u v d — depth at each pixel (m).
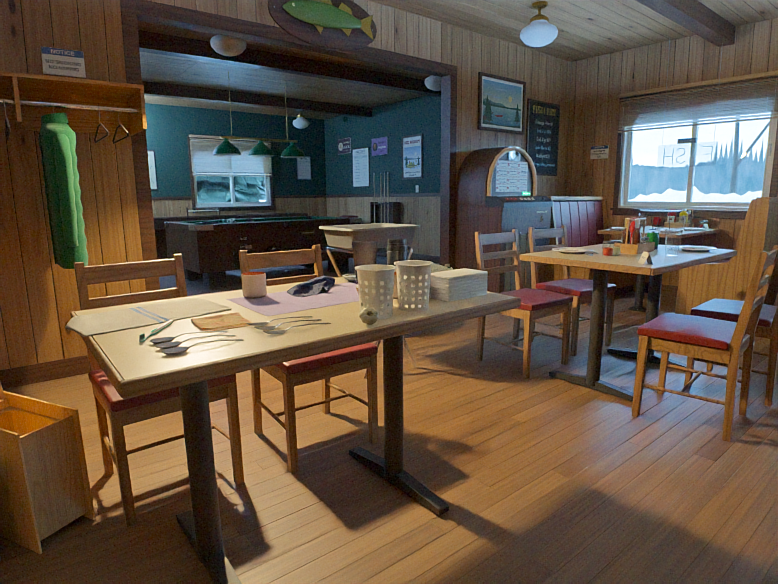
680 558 1.470
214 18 3.305
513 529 1.628
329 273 7.226
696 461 2.017
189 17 3.206
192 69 6.092
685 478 1.897
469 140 5.015
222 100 7.321
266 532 1.626
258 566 1.470
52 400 2.705
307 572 1.446
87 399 2.720
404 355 3.459
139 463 2.054
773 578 1.371
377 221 9.256
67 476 1.600
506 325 4.229
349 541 1.580
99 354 1.071
